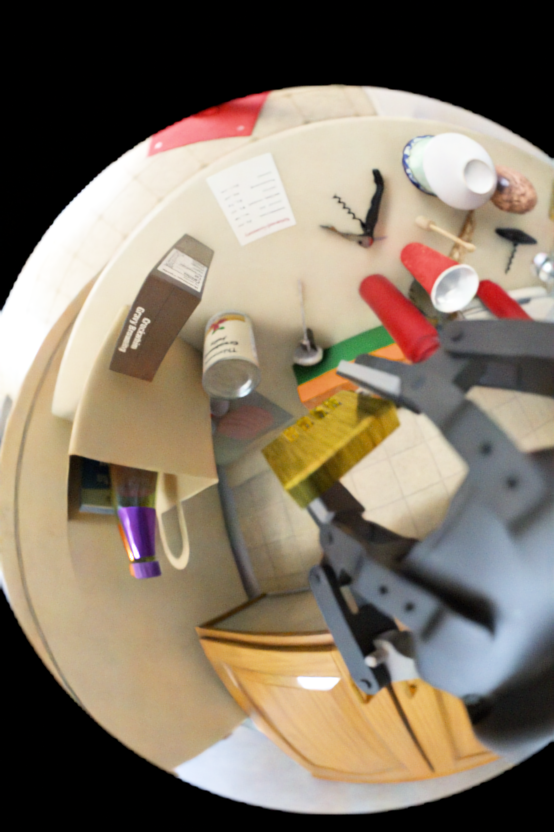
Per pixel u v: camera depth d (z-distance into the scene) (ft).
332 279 0.830
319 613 1.171
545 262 0.583
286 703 0.660
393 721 0.469
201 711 0.510
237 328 0.763
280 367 1.309
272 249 0.594
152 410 0.565
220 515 2.122
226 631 0.963
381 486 1.810
